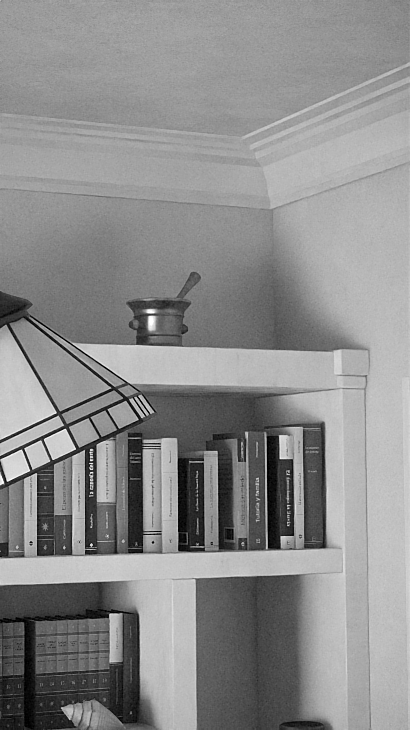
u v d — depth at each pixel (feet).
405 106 9.235
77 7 7.635
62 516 9.190
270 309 11.052
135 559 9.198
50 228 10.381
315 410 10.158
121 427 5.052
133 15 7.772
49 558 8.970
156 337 9.659
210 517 9.605
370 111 9.454
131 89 9.216
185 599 9.317
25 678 9.518
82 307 10.439
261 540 9.744
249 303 10.983
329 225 10.397
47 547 9.148
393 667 9.568
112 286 10.543
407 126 9.381
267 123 10.109
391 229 9.712
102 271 10.520
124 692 9.605
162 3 7.583
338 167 10.156
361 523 9.854
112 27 7.971
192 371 9.445
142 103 9.554
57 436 4.964
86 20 7.848
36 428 4.995
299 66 8.742
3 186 10.219
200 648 10.617
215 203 10.880
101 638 9.556
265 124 10.136
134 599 9.783
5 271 10.225
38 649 9.374
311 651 10.126
